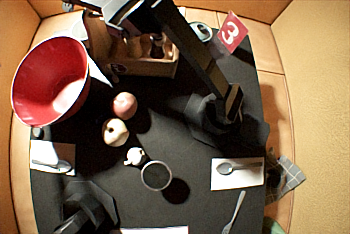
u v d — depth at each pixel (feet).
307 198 2.244
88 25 1.010
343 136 1.643
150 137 1.588
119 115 1.387
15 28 1.839
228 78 1.812
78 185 1.374
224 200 1.569
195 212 1.512
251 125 1.552
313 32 2.032
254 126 1.555
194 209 1.516
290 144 2.882
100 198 1.385
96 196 1.383
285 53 2.973
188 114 1.640
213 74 0.988
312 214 2.009
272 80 3.077
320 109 2.144
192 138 1.639
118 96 1.402
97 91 1.595
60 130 1.471
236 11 3.112
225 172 1.589
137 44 1.450
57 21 2.703
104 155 1.498
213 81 1.000
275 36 3.229
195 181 1.569
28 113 1.137
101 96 1.592
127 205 1.441
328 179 1.843
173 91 1.698
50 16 2.707
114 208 1.386
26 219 1.931
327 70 1.902
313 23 1.968
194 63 0.894
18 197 1.990
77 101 1.140
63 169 1.385
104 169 1.475
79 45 1.211
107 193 1.415
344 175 1.530
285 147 2.856
